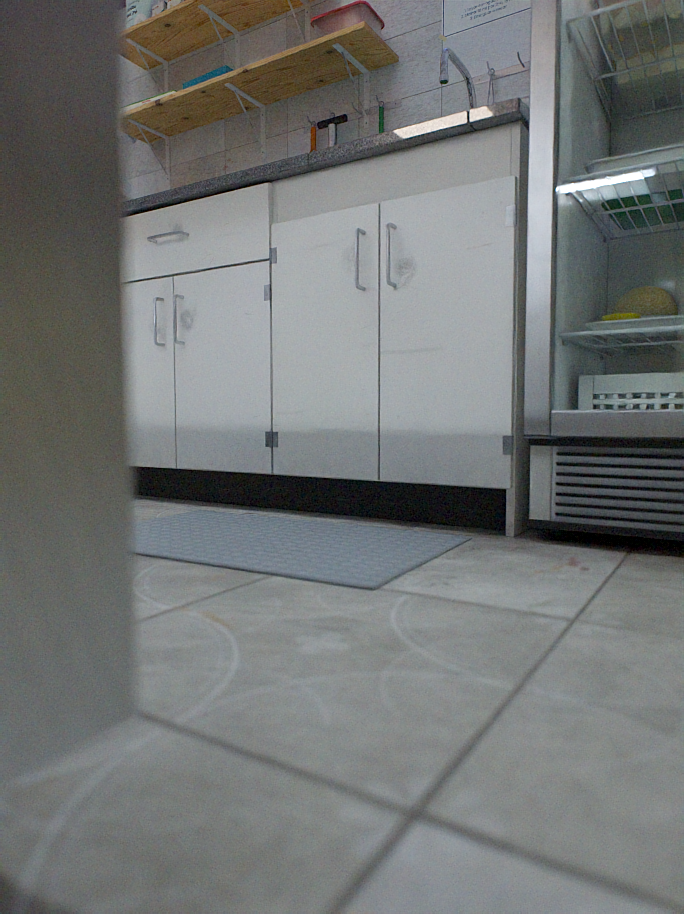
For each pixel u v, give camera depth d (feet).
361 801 1.405
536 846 1.258
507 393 4.314
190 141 8.460
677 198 4.653
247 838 1.284
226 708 1.854
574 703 1.877
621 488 3.945
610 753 1.601
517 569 3.494
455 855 1.236
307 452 5.218
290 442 5.304
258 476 5.836
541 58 3.912
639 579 3.281
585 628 2.532
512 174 4.277
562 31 4.033
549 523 4.167
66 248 0.941
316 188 5.105
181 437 5.974
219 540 4.229
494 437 4.379
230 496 6.030
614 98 5.426
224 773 1.517
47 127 0.910
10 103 0.863
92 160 0.973
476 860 1.222
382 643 2.377
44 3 0.900
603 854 1.235
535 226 3.985
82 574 0.981
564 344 4.259
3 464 0.871
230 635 2.462
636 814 1.357
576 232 4.533
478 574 3.387
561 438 4.136
